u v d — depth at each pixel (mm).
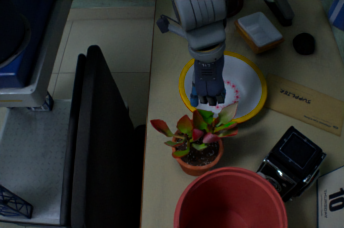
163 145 733
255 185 508
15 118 1432
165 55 863
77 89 669
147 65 1809
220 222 644
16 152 1348
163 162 713
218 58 541
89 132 602
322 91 808
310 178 545
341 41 872
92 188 567
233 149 728
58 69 1802
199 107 748
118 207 720
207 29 497
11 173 1299
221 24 497
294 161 554
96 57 691
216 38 505
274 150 564
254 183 505
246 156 720
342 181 600
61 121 1425
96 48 701
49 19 600
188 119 580
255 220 585
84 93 640
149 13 1953
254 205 561
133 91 1723
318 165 556
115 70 1793
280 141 573
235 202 614
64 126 1412
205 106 777
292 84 814
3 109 1671
